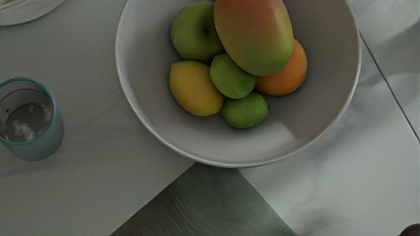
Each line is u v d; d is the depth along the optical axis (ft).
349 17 4.016
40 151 4.028
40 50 4.296
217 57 3.978
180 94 4.027
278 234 4.061
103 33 4.315
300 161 4.172
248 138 4.073
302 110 4.094
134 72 4.067
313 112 4.063
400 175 4.156
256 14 3.813
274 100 4.172
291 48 3.853
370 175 4.157
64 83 4.259
